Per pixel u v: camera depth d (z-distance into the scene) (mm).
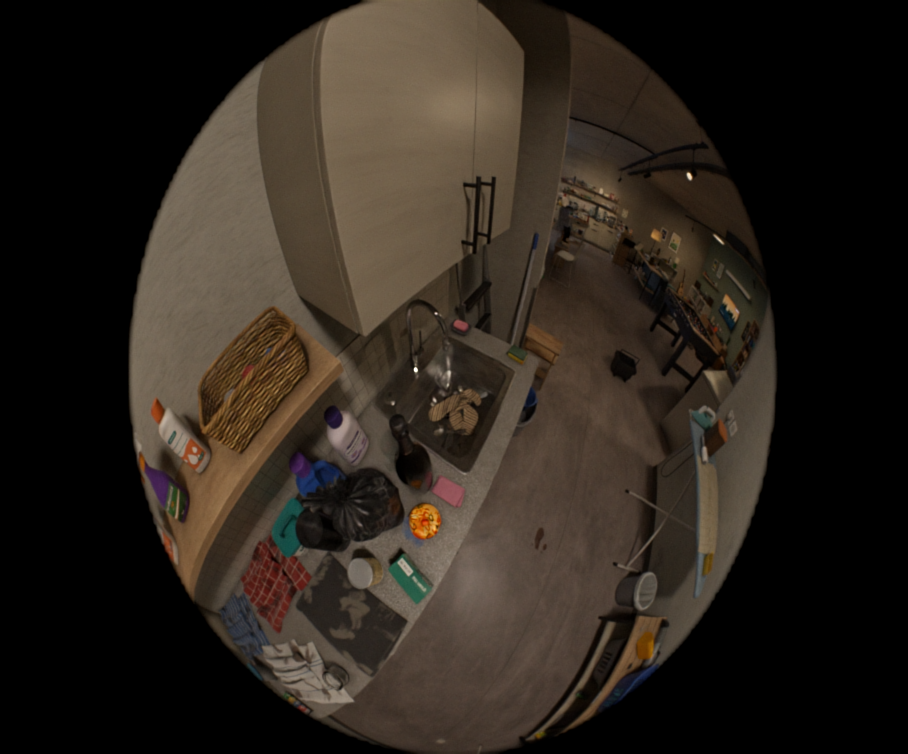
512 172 575
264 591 330
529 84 562
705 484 525
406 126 203
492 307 1694
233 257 247
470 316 1651
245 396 230
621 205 4830
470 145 338
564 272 4022
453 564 1171
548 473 1565
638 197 4208
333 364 379
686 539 596
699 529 392
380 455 749
